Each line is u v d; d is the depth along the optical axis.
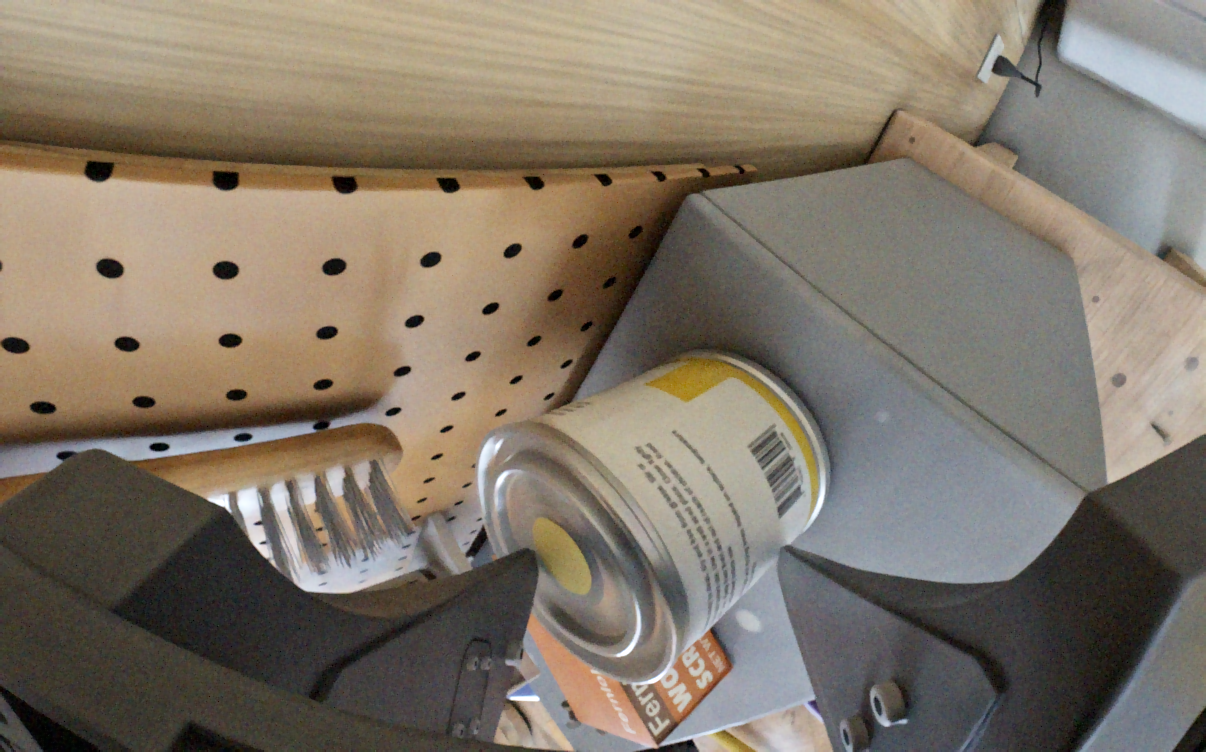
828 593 0.059
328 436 0.100
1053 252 0.277
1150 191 0.773
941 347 0.123
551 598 0.084
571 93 0.157
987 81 0.756
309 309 0.096
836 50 0.270
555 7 0.139
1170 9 0.320
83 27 0.061
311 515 0.125
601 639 0.070
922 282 0.163
